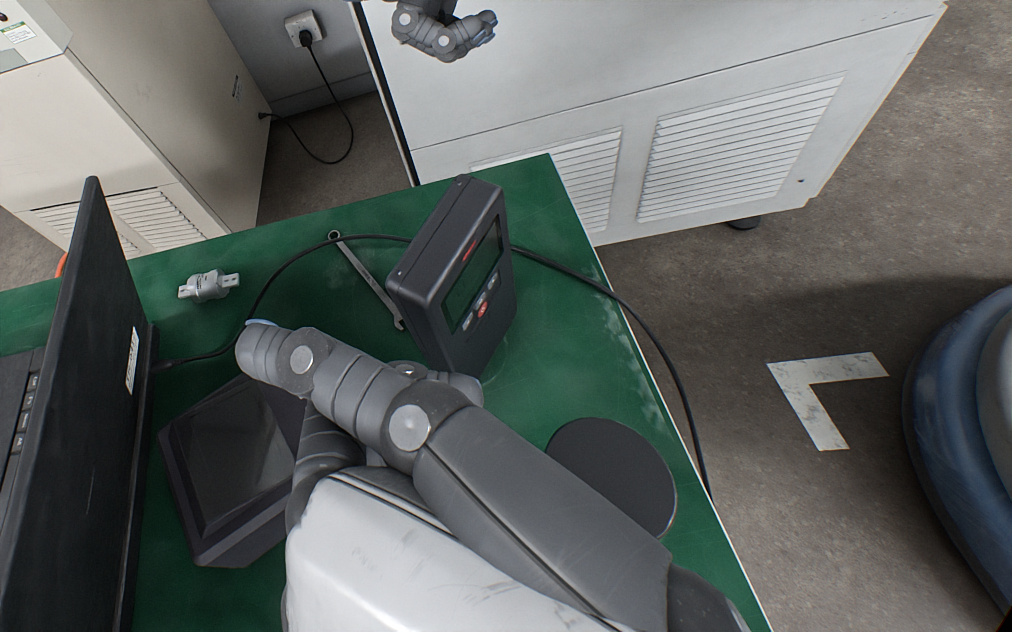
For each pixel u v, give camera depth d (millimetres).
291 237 544
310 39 1487
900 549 754
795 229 1037
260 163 1552
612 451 219
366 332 454
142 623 385
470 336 341
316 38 1517
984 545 671
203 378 486
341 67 1648
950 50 1130
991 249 911
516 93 732
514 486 122
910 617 715
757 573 791
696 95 741
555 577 106
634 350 371
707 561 298
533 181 479
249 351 205
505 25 643
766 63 698
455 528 122
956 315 838
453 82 714
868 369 878
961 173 992
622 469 214
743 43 671
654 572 105
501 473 125
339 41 1571
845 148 857
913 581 733
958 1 1185
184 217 1241
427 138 801
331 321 472
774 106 754
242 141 1458
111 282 379
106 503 357
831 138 819
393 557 121
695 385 950
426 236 286
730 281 1026
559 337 394
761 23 648
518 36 656
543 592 106
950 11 1178
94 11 947
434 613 110
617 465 216
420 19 425
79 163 1100
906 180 1018
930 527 756
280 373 189
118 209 1235
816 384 891
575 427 229
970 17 1155
